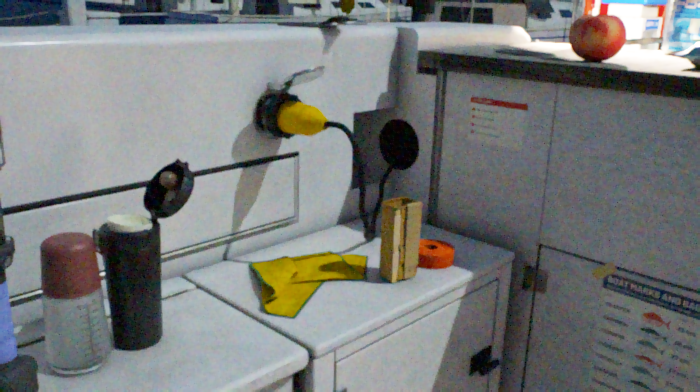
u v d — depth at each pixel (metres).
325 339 0.860
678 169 0.983
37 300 0.892
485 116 1.204
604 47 1.075
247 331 0.875
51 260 0.722
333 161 1.252
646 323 1.064
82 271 0.735
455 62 1.210
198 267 1.077
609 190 1.065
